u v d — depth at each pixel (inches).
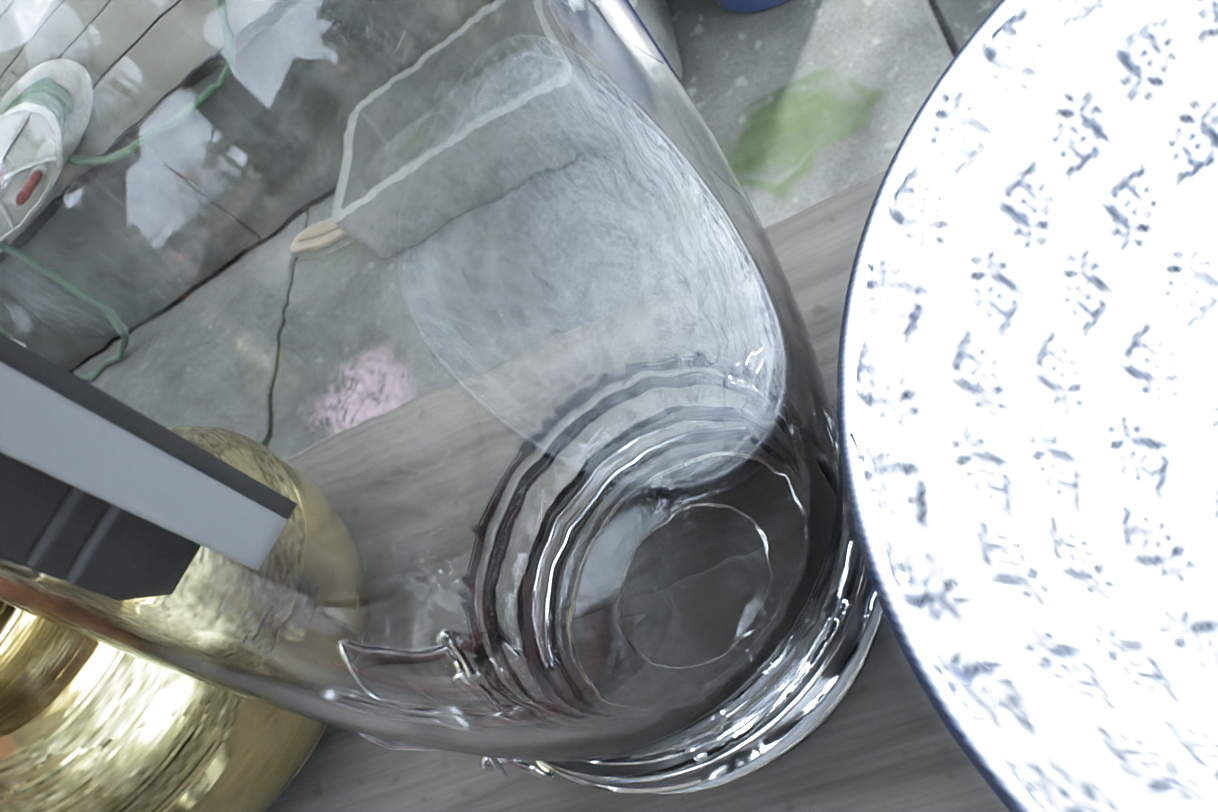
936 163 7.99
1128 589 7.46
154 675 9.97
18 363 2.94
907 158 7.88
